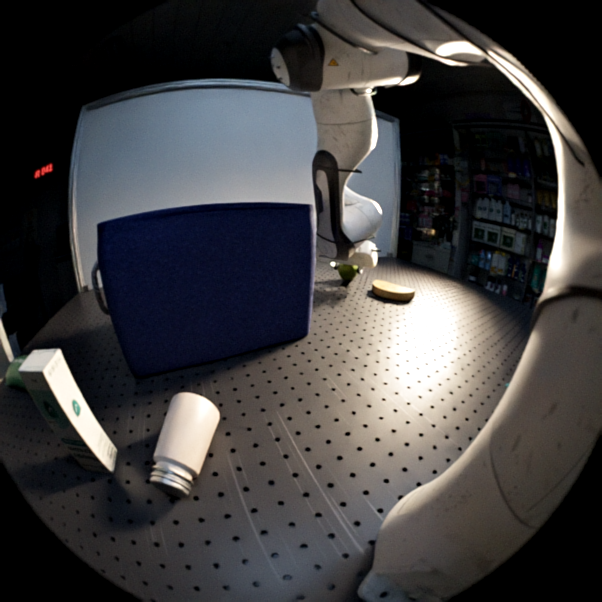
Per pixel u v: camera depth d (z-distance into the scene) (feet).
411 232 9.047
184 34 2.558
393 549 0.288
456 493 0.242
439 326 1.594
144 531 0.340
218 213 0.962
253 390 1.023
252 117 2.529
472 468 0.239
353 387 1.042
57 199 4.973
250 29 3.081
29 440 0.386
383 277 2.838
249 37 3.536
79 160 1.730
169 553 0.297
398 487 0.549
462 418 0.773
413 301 2.088
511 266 5.027
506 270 5.226
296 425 0.840
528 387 0.176
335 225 1.488
